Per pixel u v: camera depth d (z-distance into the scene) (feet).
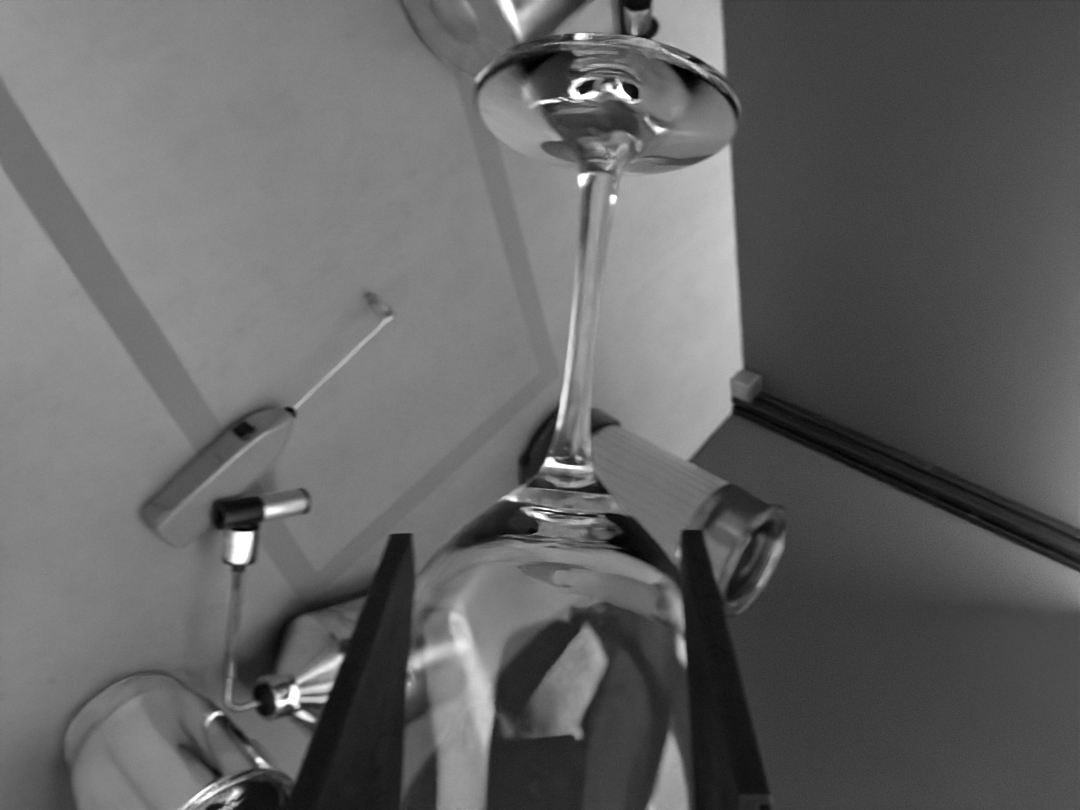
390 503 2.379
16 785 1.840
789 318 3.291
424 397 2.320
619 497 2.527
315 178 1.825
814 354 3.323
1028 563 3.019
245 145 1.682
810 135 2.705
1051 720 2.648
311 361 1.999
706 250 3.091
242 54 1.609
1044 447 2.851
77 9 1.381
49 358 1.560
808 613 3.053
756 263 3.225
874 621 2.985
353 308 2.031
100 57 1.433
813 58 2.527
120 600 1.862
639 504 2.486
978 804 2.529
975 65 2.221
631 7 2.241
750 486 3.475
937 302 2.779
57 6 1.358
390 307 2.016
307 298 1.925
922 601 3.000
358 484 2.261
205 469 1.830
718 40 2.673
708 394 3.526
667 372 3.216
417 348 2.232
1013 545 3.077
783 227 3.023
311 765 0.416
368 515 2.333
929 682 2.804
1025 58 2.125
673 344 3.171
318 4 1.681
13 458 1.579
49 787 1.905
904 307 2.883
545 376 2.675
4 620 1.682
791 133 2.749
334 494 2.212
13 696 1.757
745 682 2.925
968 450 3.093
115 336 1.636
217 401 1.855
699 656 0.522
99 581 1.807
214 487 1.829
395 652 0.560
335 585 2.342
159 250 1.636
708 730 0.487
